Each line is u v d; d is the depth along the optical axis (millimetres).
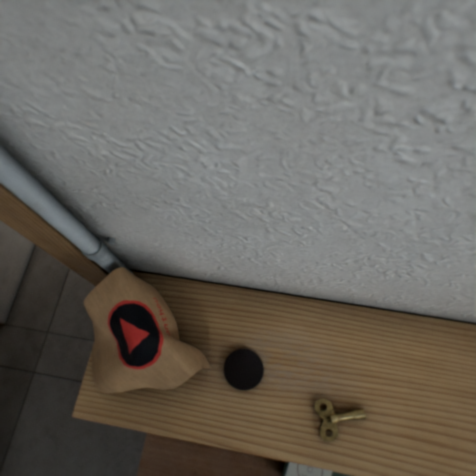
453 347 532
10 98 265
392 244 366
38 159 337
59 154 322
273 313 565
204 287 586
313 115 228
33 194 352
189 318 572
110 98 247
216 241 438
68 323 1987
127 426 528
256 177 301
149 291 520
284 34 183
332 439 499
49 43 214
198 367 472
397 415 509
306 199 318
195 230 419
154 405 534
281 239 401
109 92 242
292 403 523
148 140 281
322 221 348
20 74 241
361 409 505
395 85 198
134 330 481
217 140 267
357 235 361
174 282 592
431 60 182
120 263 545
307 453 501
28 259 2113
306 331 553
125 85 233
